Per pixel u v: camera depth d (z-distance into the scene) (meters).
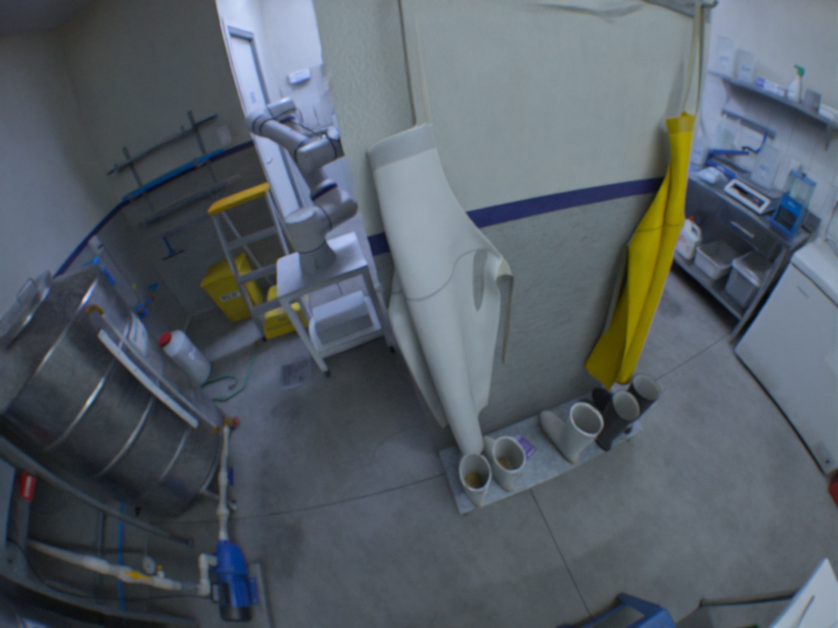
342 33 0.380
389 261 0.693
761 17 0.923
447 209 0.597
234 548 0.975
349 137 0.500
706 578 0.813
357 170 0.543
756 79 1.245
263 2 2.079
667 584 0.860
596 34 0.475
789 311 1.171
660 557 0.964
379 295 2.398
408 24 0.400
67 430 0.513
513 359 1.112
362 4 0.357
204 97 1.479
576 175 0.695
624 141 0.666
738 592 0.689
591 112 0.595
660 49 0.515
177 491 0.949
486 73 0.492
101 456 0.635
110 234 1.488
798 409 1.127
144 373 0.890
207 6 1.091
